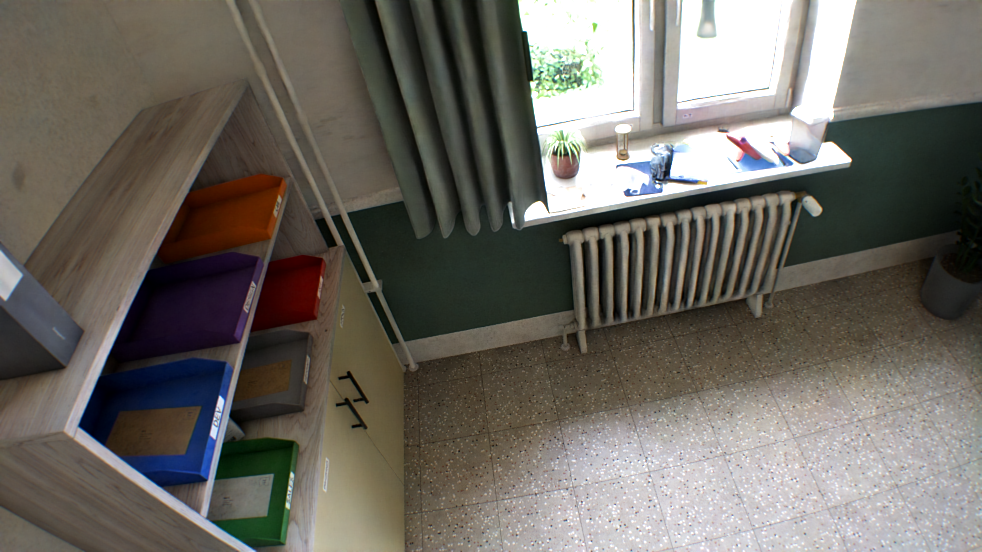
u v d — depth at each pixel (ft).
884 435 6.050
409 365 8.214
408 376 8.098
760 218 6.281
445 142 4.990
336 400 4.916
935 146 6.258
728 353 7.382
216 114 4.044
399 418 7.076
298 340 5.092
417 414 7.591
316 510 3.960
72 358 2.293
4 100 2.987
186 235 4.827
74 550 2.943
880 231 7.331
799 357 7.103
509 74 4.844
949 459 5.615
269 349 5.083
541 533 6.113
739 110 6.496
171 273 4.259
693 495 6.089
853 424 6.252
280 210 4.853
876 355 6.855
